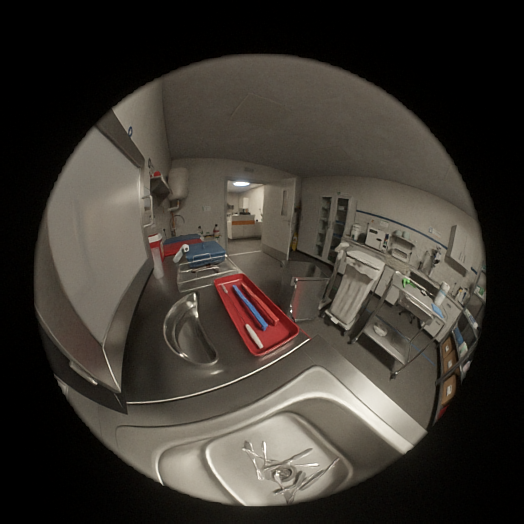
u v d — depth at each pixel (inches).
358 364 34.49
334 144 38.92
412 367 20.70
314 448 4.85
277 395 6.74
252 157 79.99
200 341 10.52
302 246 145.12
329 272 109.50
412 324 43.85
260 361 9.43
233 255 134.29
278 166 99.47
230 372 8.33
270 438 7.17
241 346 10.67
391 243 66.40
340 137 29.80
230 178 92.54
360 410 4.13
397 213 53.42
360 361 35.43
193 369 7.98
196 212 94.56
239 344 10.84
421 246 41.37
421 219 34.57
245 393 6.89
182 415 4.32
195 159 67.46
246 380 7.85
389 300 62.63
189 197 84.37
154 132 12.63
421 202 28.53
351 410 4.48
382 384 22.73
